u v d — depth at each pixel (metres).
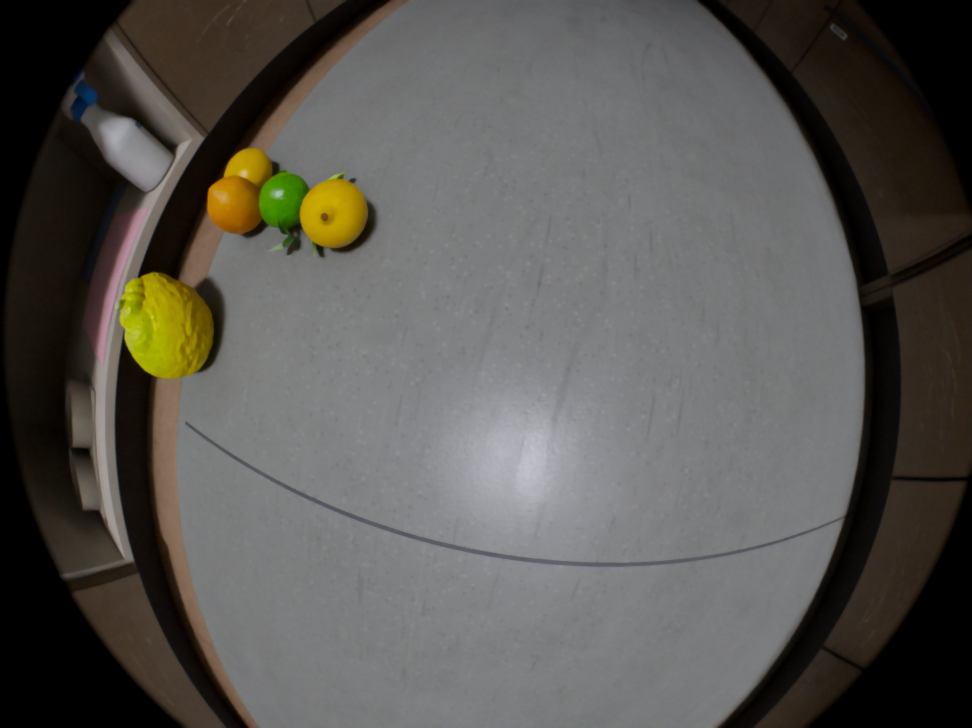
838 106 0.172
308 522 0.204
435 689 0.166
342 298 0.241
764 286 0.245
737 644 0.158
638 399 0.225
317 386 0.227
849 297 0.246
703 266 0.247
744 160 0.281
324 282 0.244
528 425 0.222
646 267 0.246
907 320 0.126
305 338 0.235
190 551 0.183
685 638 0.173
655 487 0.211
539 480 0.214
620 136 0.277
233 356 0.231
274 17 0.168
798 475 0.204
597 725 0.141
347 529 0.205
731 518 0.201
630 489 0.212
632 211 0.257
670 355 0.231
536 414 0.224
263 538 0.198
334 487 0.212
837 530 0.178
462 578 0.198
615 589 0.193
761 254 0.252
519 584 0.197
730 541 0.196
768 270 0.248
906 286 0.124
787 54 0.243
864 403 0.214
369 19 0.364
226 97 0.189
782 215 0.265
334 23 0.329
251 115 0.289
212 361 0.230
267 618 0.175
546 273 0.244
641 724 0.132
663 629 0.179
